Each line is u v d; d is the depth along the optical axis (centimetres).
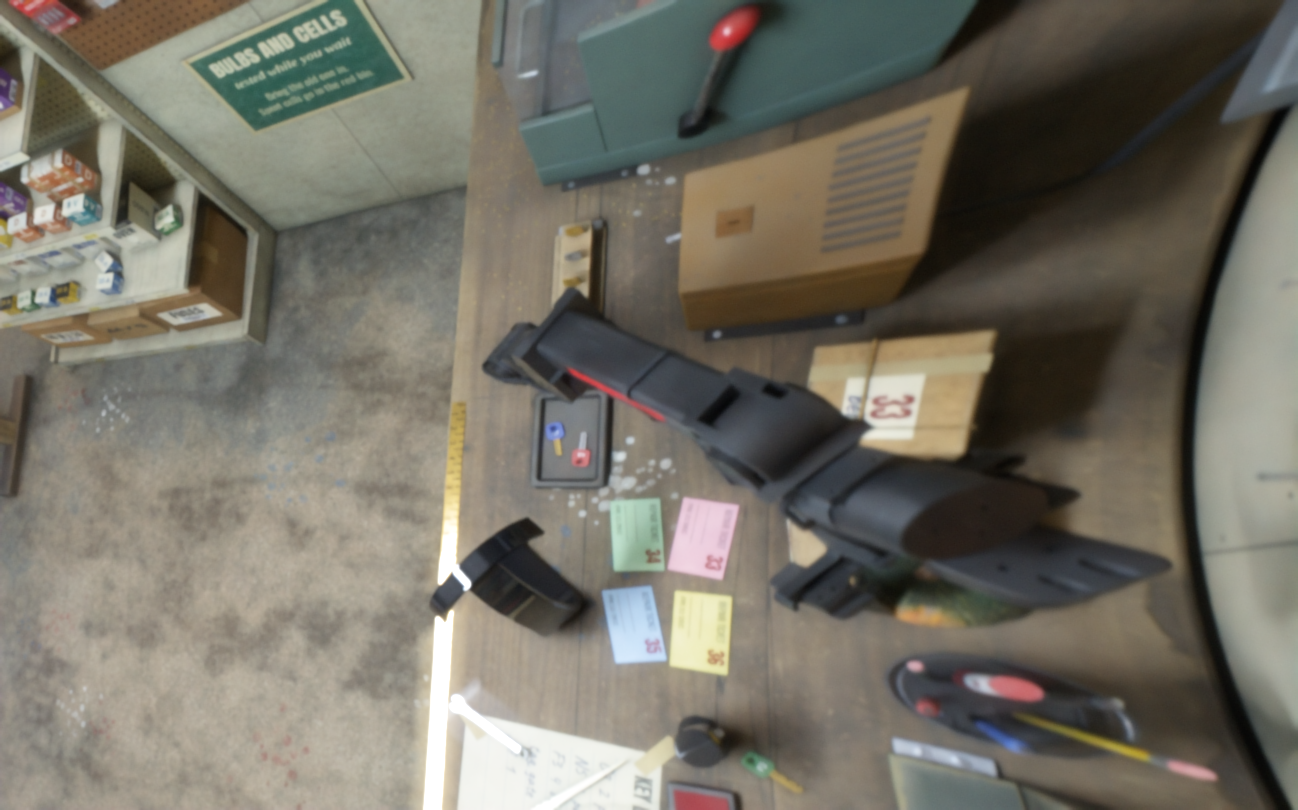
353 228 246.8
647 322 107.9
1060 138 91.8
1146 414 85.2
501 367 107.5
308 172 227.1
